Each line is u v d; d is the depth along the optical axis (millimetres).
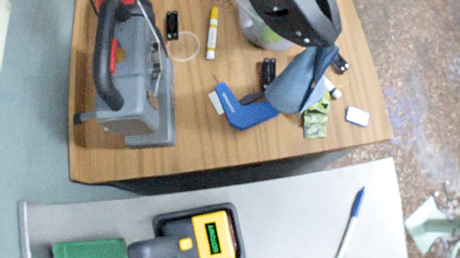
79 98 704
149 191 1092
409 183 1398
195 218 442
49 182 551
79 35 732
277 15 403
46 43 598
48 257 459
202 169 686
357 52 741
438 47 1580
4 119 436
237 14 779
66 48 695
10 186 427
